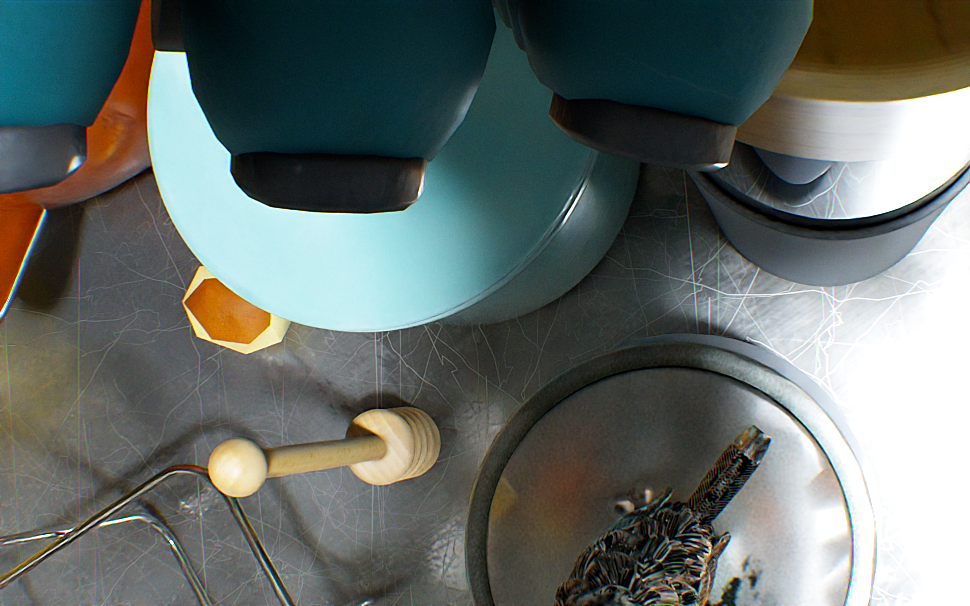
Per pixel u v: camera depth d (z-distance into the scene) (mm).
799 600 233
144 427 365
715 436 239
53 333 377
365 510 343
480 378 336
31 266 381
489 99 243
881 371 305
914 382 303
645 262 325
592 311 328
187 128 264
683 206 323
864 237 194
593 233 294
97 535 368
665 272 323
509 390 333
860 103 92
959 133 110
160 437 363
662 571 204
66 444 373
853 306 308
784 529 233
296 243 254
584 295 329
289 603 288
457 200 244
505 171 242
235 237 259
